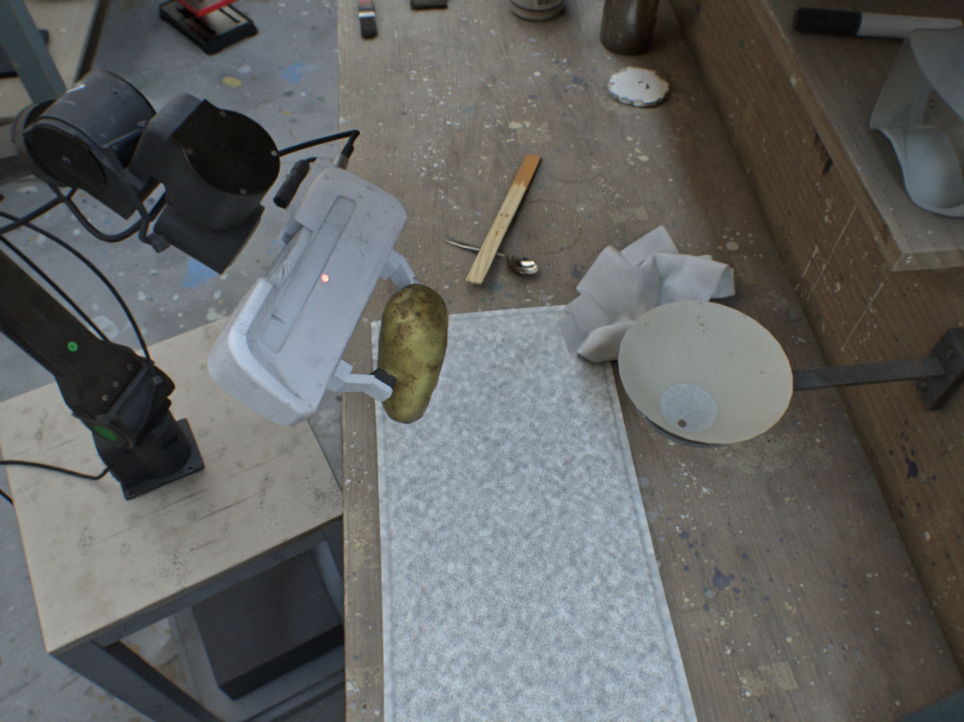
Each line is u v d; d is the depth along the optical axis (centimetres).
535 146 120.9
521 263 106.8
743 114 116.1
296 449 99.2
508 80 130.1
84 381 82.1
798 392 96.1
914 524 82.8
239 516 93.9
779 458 90.9
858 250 88.8
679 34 138.2
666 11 142.2
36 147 50.5
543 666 77.0
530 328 100.5
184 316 214.6
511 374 96.5
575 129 123.3
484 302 103.3
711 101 127.8
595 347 94.0
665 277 102.5
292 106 265.9
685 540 85.0
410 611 79.9
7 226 58.0
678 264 101.8
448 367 96.9
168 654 164.3
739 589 82.1
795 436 92.6
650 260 100.3
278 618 137.1
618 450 90.7
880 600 81.6
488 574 82.1
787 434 92.7
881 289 85.0
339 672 142.9
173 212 51.6
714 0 123.0
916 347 79.8
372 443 91.2
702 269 100.7
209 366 53.2
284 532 92.9
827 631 79.8
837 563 83.8
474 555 83.3
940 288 75.3
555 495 87.4
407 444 90.8
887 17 63.1
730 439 66.8
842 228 91.7
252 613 137.5
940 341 74.1
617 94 126.8
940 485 77.9
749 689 76.5
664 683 76.3
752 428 68.0
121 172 49.5
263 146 49.4
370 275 58.7
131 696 102.8
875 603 81.5
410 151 119.8
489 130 122.8
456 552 83.4
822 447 91.8
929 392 76.4
